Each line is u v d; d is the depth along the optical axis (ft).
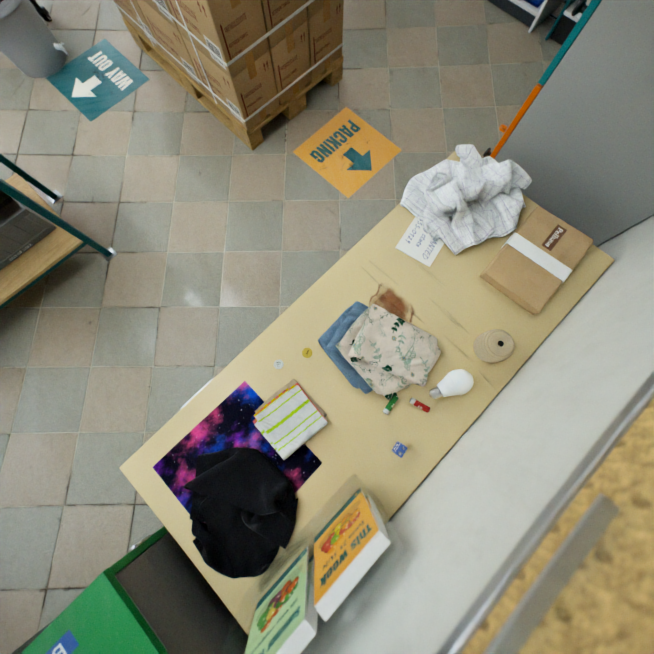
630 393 1.407
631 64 2.339
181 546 2.287
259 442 2.433
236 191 6.285
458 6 7.283
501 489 1.586
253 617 2.181
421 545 1.764
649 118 2.471
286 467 2.391
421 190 2.912
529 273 2.622
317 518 2.313
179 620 2.014
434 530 1.774
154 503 2.356
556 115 2.872
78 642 1.797
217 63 5.070
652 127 2.495
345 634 1.710
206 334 5.618
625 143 2.674
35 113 6.793
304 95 6.437
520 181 2.805
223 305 5.739
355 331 2.524
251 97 5.586
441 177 2.805
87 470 5.129
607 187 2.994
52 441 5.244
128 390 5.413
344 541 1.871
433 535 1.745
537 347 2.576
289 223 6.099
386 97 6.754
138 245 6.048
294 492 2.332
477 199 2.867
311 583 1.892
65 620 1.821
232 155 6.493
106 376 5.476
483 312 2.651
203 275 5.882
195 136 6.610
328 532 2.152
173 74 6.898
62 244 5.349
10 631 4.656
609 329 1.956
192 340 5.597
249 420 2.478
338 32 5.960
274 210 6.171
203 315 5.700
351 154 6.435
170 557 2.329
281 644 1.575
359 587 1.951
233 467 2.328
